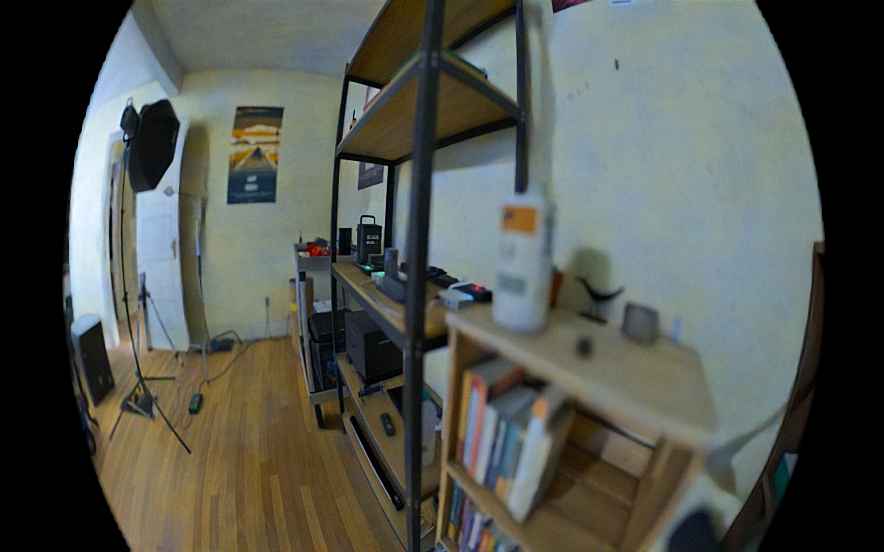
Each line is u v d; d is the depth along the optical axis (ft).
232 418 3.502
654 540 0.414
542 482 1.125
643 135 1.209
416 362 1.601
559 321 1.433
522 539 1.001
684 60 0.743
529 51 1.907
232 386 4.386
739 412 0.547
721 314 0.797
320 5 3.696
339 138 3.563
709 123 0.721
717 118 0.648
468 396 1.495
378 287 2.480
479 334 1.237
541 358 0.970
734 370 0.656
